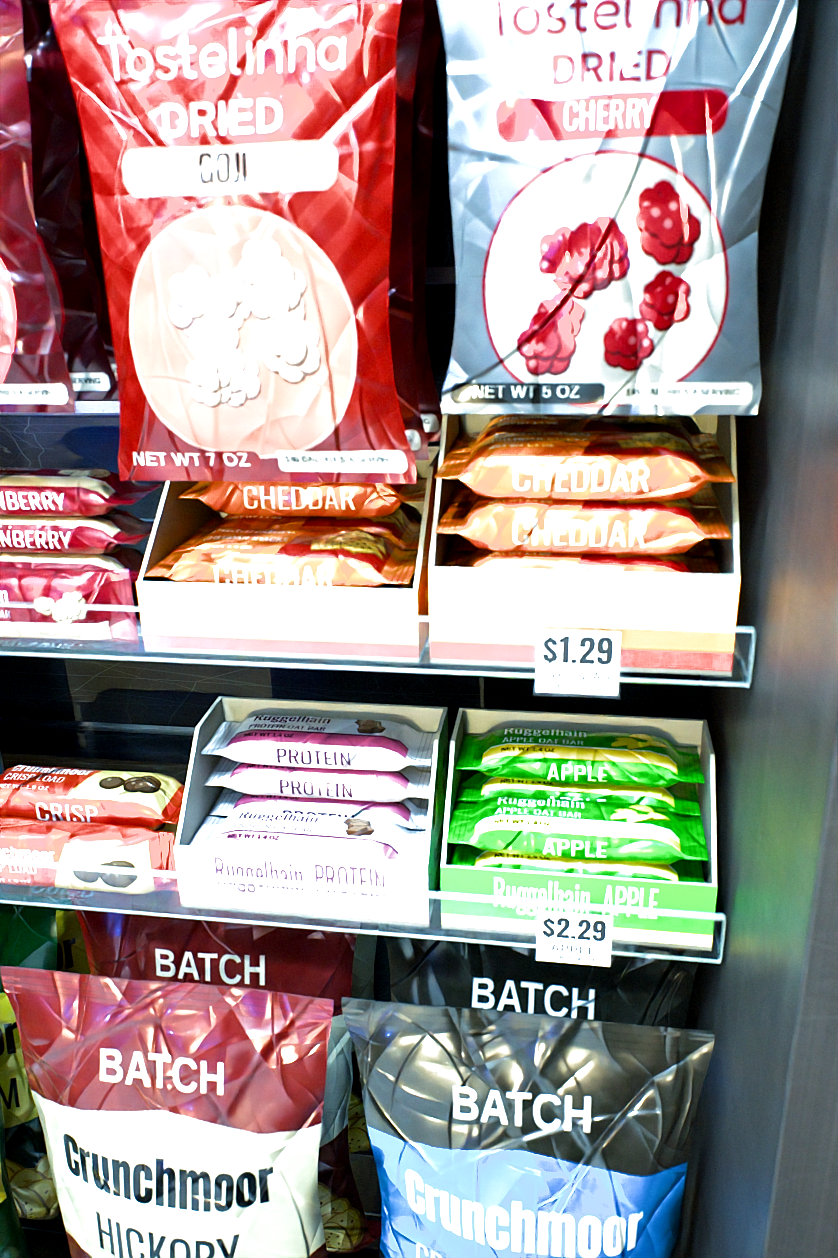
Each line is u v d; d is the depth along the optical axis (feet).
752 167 1.241
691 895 1.670
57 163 1.509
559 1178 1.707
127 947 2.074
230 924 2.039
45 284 1.447
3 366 1.475
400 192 1.475
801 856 1.163
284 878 1.790
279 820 1.854
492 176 1.283
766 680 1.411
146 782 1.940
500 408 1.409
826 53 1.177
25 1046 1.865
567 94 1.230
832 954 1.123
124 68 1.308
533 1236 1.722
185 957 2.055
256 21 1.269
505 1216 1.727
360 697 2.280
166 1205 1.827
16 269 1.423
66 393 1.501
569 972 1.927
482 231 1.312
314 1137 1.821
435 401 1.750
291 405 1.409
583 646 1.512
